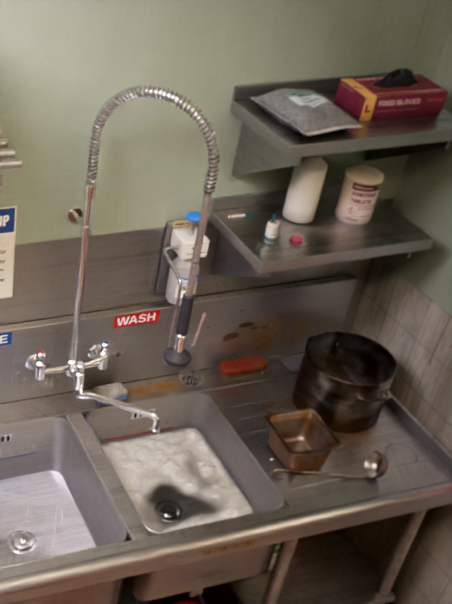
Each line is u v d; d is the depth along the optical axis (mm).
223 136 2516
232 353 2986
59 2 2158
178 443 2900
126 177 2503
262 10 2324
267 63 2420
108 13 2209
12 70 2224
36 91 2275
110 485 2553
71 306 2717
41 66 2240
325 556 3075
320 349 2888
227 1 2281
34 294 2650
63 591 2443
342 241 2527
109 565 2321
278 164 2363
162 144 2474
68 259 2611
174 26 2279
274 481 2593
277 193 2674
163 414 2912
